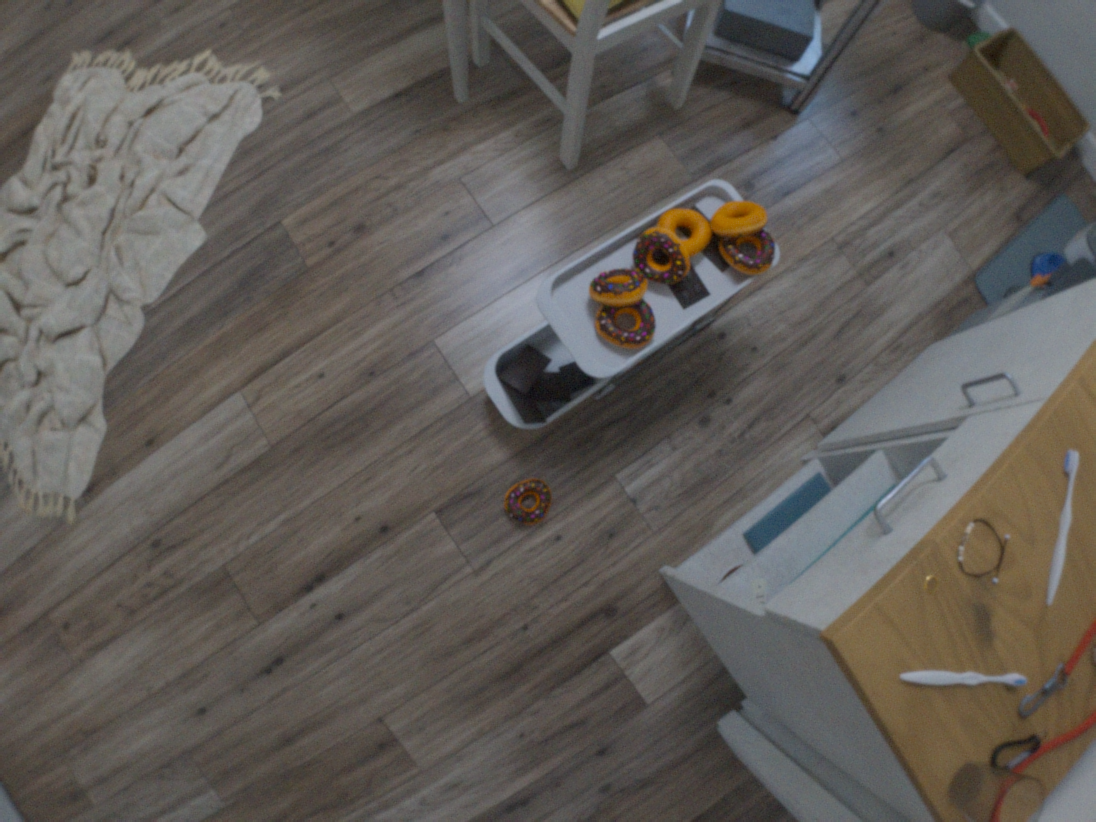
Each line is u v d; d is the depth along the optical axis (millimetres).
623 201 1461
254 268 1364
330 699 1218
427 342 1366
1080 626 557
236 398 1311
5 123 1378
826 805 798
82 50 1436
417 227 1410
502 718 1241
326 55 1476
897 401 1164
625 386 1384
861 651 535
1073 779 526
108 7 1468
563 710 1254
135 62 1439
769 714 1186
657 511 1343
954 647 542
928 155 1577
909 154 1569
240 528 1264
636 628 1296
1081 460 591
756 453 1382
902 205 1534
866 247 1499
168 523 1250
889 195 1536
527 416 1212
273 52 1468
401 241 1401
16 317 1243
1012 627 550
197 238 1362
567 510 1329
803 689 782
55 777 1104
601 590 1305
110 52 1437
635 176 1475
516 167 1455
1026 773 523
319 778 1182
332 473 1302
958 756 522
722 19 1341
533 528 1317
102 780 1121
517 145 1467
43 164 1338
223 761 1167
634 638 1292
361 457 1313
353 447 1315
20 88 1401
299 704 1209
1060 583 563
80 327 1281
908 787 589
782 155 1524
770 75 1426
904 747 521
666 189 1476
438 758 1214
